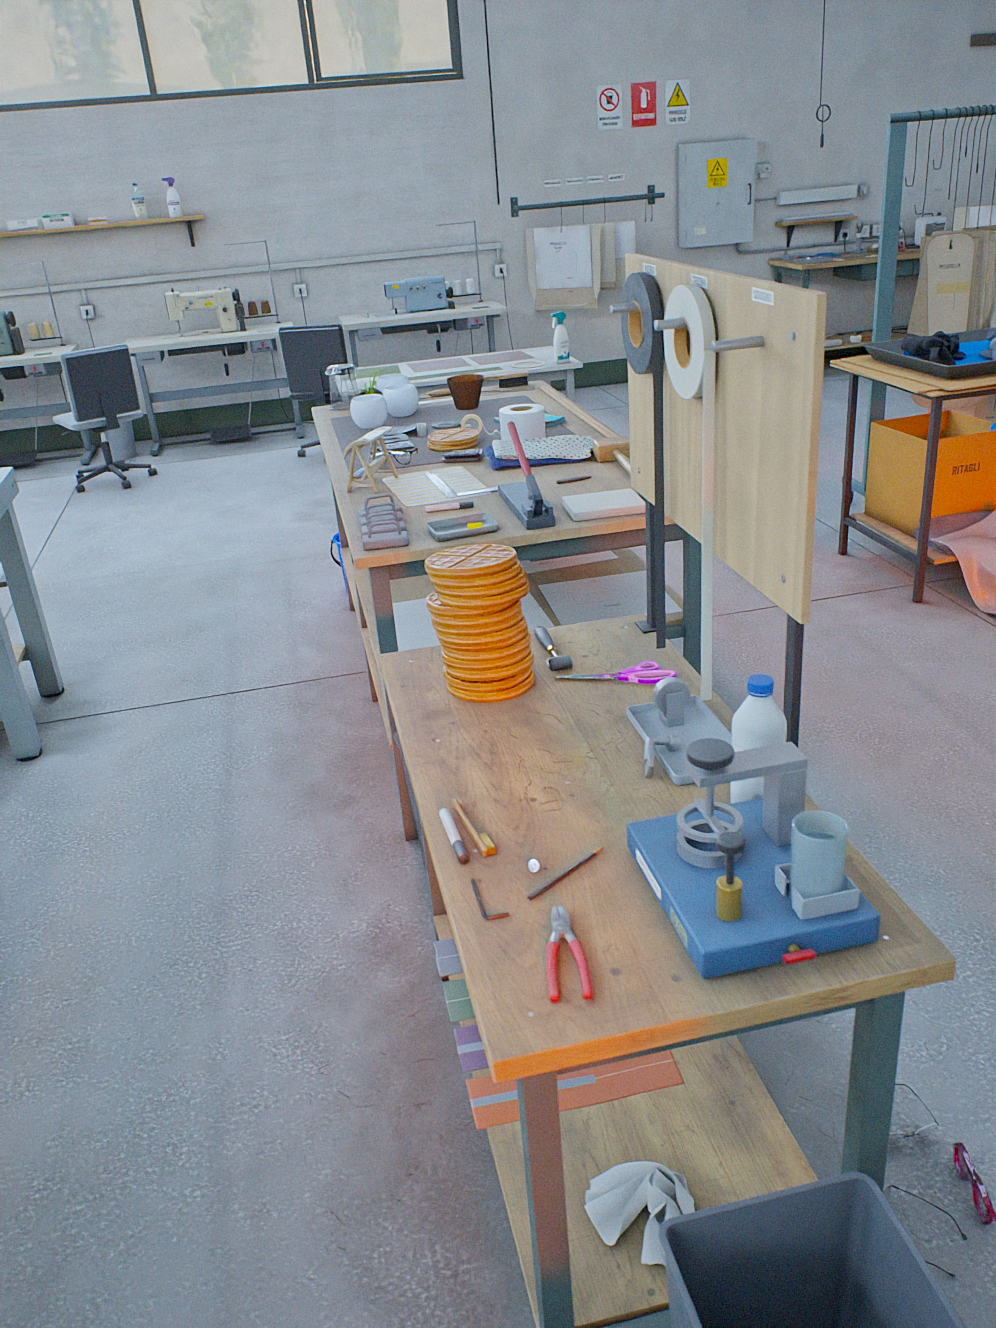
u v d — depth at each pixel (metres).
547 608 3.258
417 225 8.132
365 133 7.803
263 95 7.569
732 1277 1.502
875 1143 1.526
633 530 2.925
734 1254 1.484
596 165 8.230
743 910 1.386
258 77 7.611
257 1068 2.406
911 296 9.204
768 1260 1.504
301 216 7.937
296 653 4.454
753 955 1.339
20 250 7.640
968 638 4.110
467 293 8.222
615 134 8.168
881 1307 1.476
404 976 2.641
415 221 8.118
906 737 3.486
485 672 2.040
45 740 3.917
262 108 7.600
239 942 2.805
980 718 3.560
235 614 4.900
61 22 7.237
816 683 3.870
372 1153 2.176
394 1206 2.062
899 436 4.541
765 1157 1.866
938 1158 2.068
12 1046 2.525
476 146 7.996
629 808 1.708
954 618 4.283
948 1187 2.010
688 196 8.289
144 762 3.714
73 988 2.692
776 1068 2.296
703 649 1.911
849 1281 1.554
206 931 2.856
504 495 3.068
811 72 8.287
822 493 5.868
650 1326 1.620
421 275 8.285
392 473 3.460
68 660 4.566
